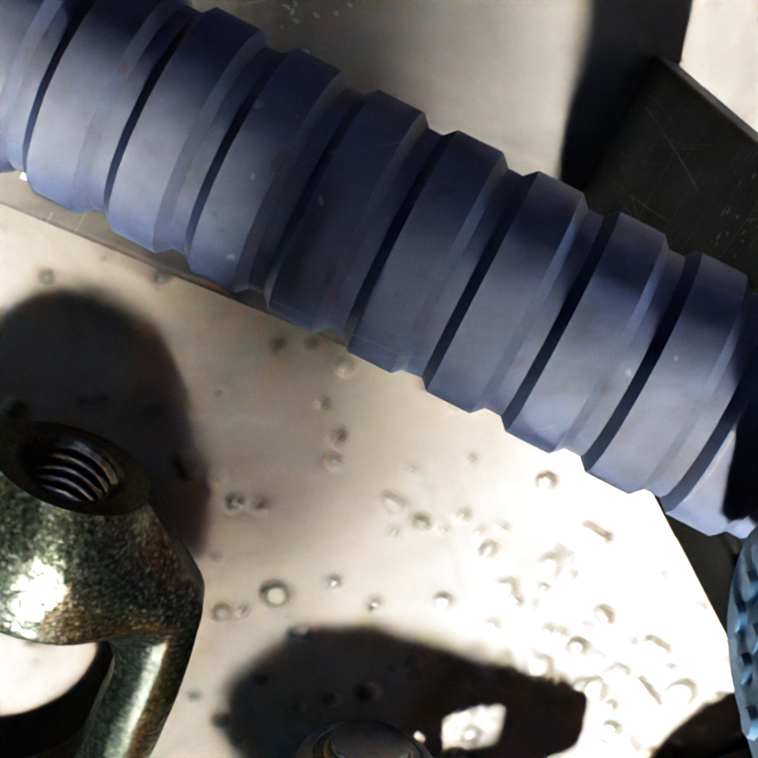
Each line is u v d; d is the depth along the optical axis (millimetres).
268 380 289
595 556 307
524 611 310
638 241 161
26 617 267
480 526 303
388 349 163
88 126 159
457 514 302
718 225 210
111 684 290
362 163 158
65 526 262
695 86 242
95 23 159
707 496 160
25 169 166
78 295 281
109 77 158
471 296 158
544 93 264
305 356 288
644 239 162
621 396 159
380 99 164
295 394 291
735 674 153
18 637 269
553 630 312
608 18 260
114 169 161
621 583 309
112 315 283
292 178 159
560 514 303
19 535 262
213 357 287
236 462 295
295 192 159
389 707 316
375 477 298
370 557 304
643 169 245
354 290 161
